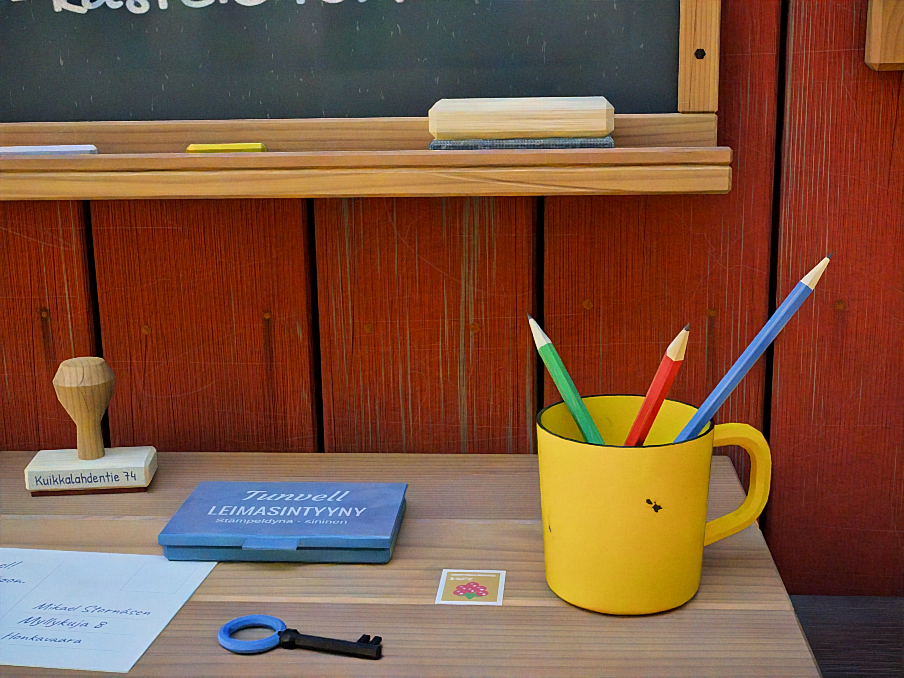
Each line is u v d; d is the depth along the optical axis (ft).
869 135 2.164
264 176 2.005
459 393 2.331
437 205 2.249
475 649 1.606
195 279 2.315
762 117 2.170
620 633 1.641
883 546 2.341
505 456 2.328
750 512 1.800
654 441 1.831
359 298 2.301
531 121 1.992
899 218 2.194
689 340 2.274
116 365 2.368
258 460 2.332
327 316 2.314
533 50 2.135
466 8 2.126
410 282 2.287
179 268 2.313
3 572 1.860
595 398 1.832
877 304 2.233
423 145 2.164
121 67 2.194
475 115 1.996
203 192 2.019
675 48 2.116
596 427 1.785
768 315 2.331
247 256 2.298
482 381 2.322
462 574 1.823
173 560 1.888
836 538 2.344
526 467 2.267
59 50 2.194
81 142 2.208
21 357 2.378
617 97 2.143
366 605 1.735
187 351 2.350
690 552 1.686
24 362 2.380
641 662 1.566
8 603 1.758
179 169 2.017
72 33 2.186
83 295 2.339
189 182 2.017
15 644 1.639
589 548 1.664
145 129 2.194
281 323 2.324
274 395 2.359
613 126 1.996
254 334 2.333
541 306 2.447
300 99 2.184
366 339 2.319
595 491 1.636
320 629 1.668
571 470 1.649
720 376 2.286
